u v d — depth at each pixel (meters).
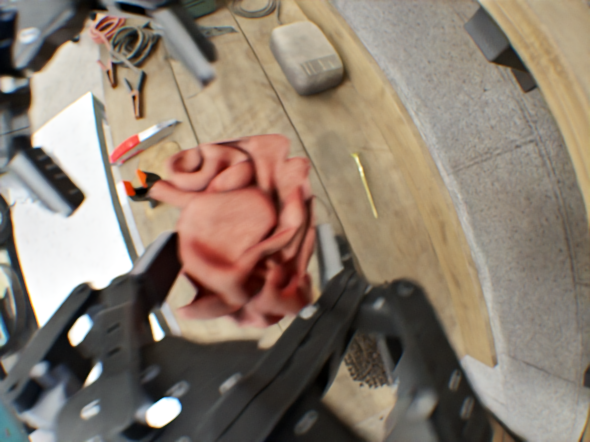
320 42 0.423
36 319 1.136
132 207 0.431
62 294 0.486
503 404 0.399
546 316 0.259
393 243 0.467
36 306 0.471
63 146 0.514
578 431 0.166
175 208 0.439
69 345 0.060
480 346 0.405
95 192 0.516
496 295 0.372
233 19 0.480
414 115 0.414
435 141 0.392
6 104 0.051
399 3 0.286
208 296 0.146
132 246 0.553
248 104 0.465
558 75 0.051
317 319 0.062
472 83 0.260
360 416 0.434
